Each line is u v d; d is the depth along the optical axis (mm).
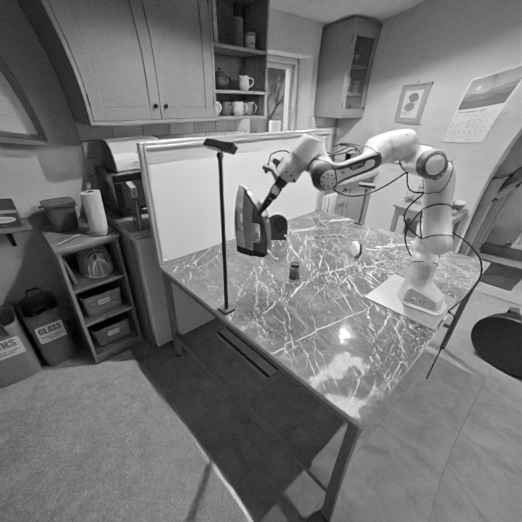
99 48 1424
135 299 1981
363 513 1269
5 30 1502
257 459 1439
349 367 1043
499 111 2338
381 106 2887
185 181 1582
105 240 1644
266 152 1897
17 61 1528
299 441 1522
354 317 1287
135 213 1548
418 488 1361
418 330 1218
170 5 1555
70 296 1714
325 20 2550
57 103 1630
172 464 1409
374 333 1200
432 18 2494
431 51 2517
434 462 1453
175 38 1608
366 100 2975
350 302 1384
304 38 2555
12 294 1832
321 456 1455
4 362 1720
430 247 1156
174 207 1598
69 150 1733
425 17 2519
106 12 1415
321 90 2838
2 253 1722
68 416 1615
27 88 1559
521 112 2291
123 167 1687
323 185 1021
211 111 1907
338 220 2341
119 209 1703
